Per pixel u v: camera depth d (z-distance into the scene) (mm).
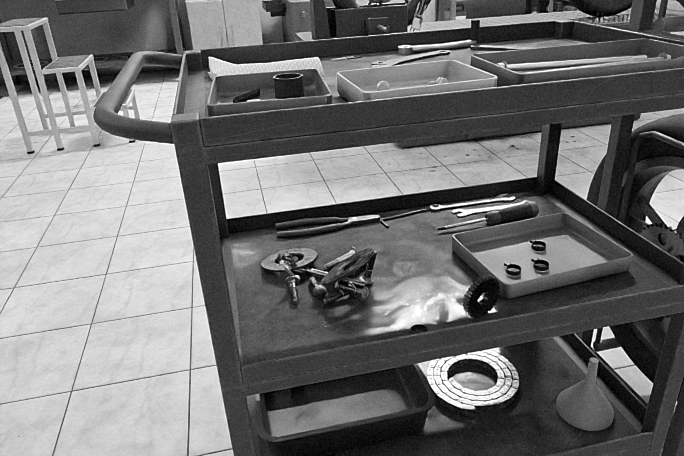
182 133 566
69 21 4990
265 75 758
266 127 583
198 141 573
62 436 1318
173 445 1279
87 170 2943
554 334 808
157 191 2641
